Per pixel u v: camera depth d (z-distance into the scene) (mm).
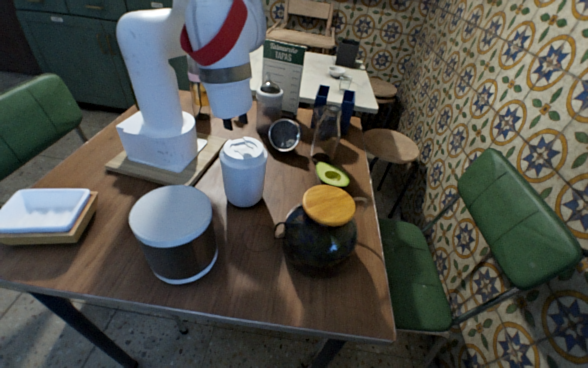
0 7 1996
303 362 954
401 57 1955
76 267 400
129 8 1521
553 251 506
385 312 409
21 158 656
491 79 1004
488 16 1082
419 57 1772
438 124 1367
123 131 540
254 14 367
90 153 596
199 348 976
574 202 627
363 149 749
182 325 963
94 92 1924
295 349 1014
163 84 481
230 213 518
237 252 456
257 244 473
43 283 376
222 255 448
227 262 440
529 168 771
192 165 588
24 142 656
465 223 1022
